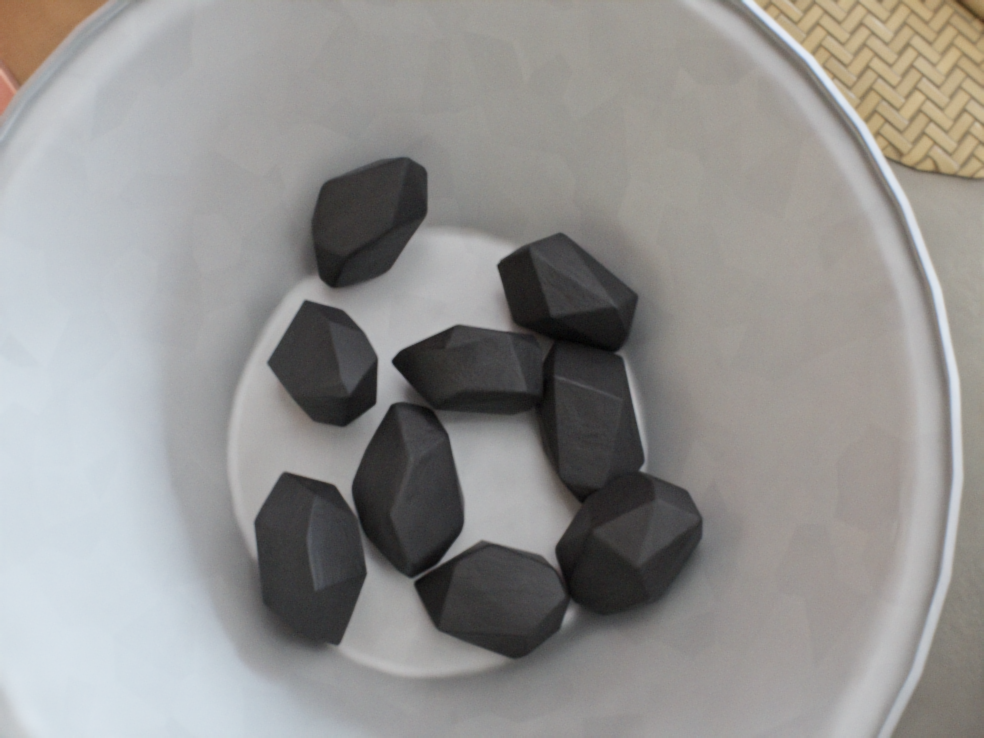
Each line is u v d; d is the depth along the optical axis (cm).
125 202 39.0
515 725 38.2
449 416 44.0
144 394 40.0
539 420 42.6
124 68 37.7
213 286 42.4
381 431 41.4
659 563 37.8
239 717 36.0
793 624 35.3
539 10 40.8
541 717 38.2
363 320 45.0
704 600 38.5
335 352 39.8
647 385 44.3
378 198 41.8
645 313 44.1
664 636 38.7
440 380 41.1
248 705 36.6
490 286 45.8
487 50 41.9
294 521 38.8
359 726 37.9
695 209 41.5
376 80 42.3
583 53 41.2
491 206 45.6
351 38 41.2
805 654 34.3
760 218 39.8
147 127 38.9
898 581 33.4
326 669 39.9
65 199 37.2
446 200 45.6
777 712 33.6
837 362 37.5
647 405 44.3
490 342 40.9
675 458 42.6
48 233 36.9
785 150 38.6
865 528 35.0
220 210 41.8
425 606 40.6
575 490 41.2
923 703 42.0
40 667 32.5
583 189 43.9
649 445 43.9
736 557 38.5
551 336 43.9
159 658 35.8
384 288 45.5
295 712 37.4
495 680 40.6
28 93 36.4
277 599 38.4
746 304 40.6
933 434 34.7
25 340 36.1
